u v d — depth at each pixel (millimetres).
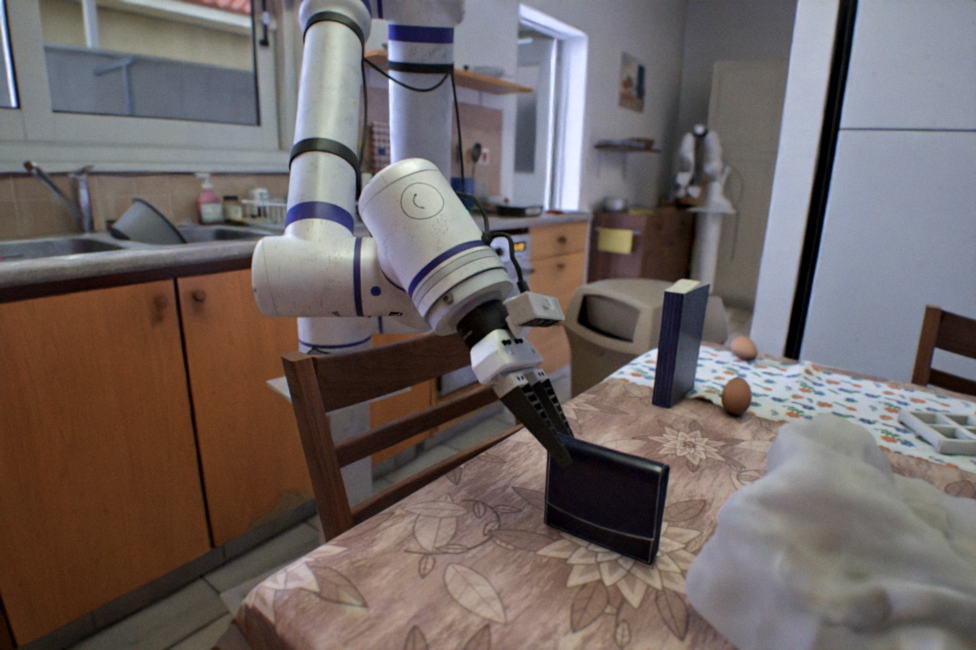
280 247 633
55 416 1092
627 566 479
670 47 4889
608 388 888
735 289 4806
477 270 517
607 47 3933
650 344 1720
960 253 1293
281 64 2050
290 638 402
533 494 587
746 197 4598
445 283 514
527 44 3922
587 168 3995
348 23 804
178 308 1275
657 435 729
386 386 769
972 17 1185
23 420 1047
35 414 1062
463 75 2423
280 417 1549
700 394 860
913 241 1348
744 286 4754
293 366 617
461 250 522
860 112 1360
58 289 1075
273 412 1527
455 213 544
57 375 1083
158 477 1292
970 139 1236
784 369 995
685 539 517
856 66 1344
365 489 1305
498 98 3028
